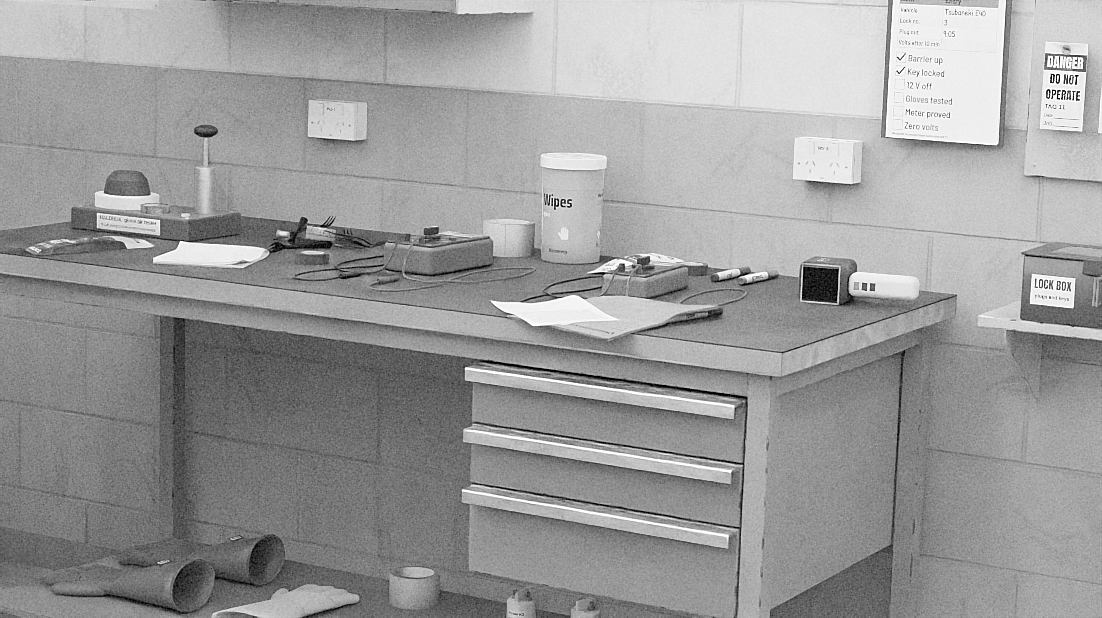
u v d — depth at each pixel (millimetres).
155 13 5093
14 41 5306
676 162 4500
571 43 4583
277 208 4992
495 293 4047
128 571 4682
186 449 5200
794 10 4338
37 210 5334
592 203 4421
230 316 4139
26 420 5431
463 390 4811
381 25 4801
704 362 3636
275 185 4987
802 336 3710
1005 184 4175
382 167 4843
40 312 5368
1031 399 4200
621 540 3786
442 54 4736
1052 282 3936
